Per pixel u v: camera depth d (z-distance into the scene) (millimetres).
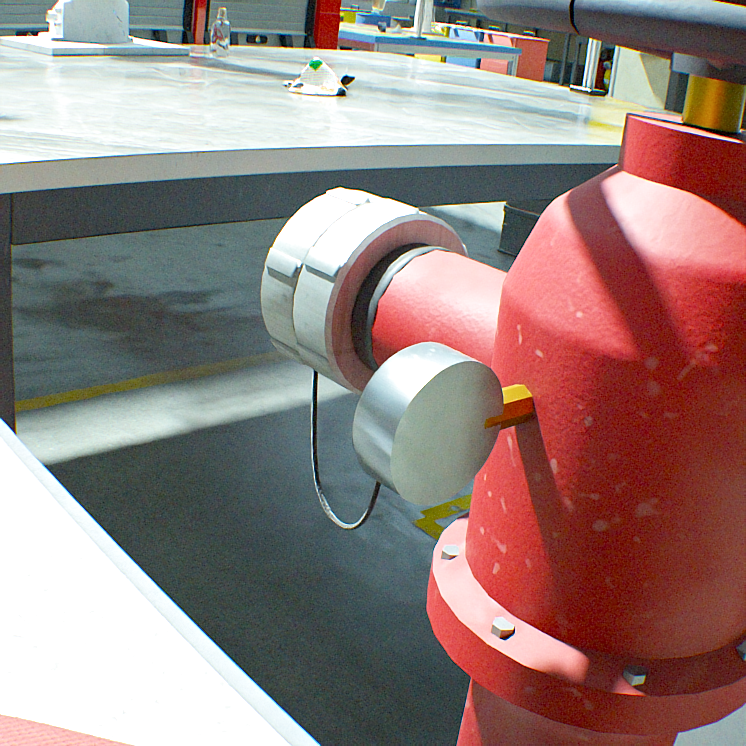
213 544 1650
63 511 422
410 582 1613
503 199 1180
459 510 1857
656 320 390
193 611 1467
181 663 339
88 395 2141
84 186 819
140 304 2739
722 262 386
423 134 1123
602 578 431
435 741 1261
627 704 435
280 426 2110
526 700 452
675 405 393
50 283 2831
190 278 3012
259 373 2369
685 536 416
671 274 388
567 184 1251
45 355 2322
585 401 411
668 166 407
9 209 780
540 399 429
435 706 1328
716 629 446
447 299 537
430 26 5490
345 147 980
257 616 1477
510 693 457
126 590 375
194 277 3026
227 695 326
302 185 975
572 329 408
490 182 1154
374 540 1724
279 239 612
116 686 322
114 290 2830
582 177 1267
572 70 10435
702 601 433
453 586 496
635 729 440
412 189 1075
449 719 1305
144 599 371
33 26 3207
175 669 335
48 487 444
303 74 1426
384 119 1214
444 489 413
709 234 393
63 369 2257
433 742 1258
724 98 411
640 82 6256
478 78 2090
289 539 1695
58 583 373
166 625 358
